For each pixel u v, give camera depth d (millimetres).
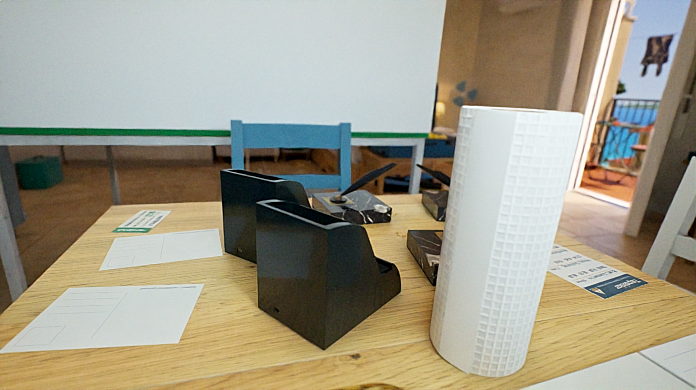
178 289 415
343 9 1191
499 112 253
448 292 314
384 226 642
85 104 1051
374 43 1255
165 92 1105
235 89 1162
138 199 3008
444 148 2870
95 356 310
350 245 323
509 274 280
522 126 249
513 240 272
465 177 285
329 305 319
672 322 402
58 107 1034
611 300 440
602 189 4184
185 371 299
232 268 469
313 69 1218
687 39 2336
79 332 337
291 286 341
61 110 1038
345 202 669
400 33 1272
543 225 270
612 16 3524
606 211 3349
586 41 3728
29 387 276
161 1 1034
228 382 291
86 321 353
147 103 1099
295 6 1144
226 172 469
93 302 383
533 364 328
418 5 1262
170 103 1118
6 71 975
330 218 347
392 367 315
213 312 378
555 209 272
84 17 991
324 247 300
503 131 253
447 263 314
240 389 285
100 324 350
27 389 275
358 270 344
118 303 384
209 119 1165
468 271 293
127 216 626
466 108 282
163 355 315
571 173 3982
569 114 252
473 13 5299
